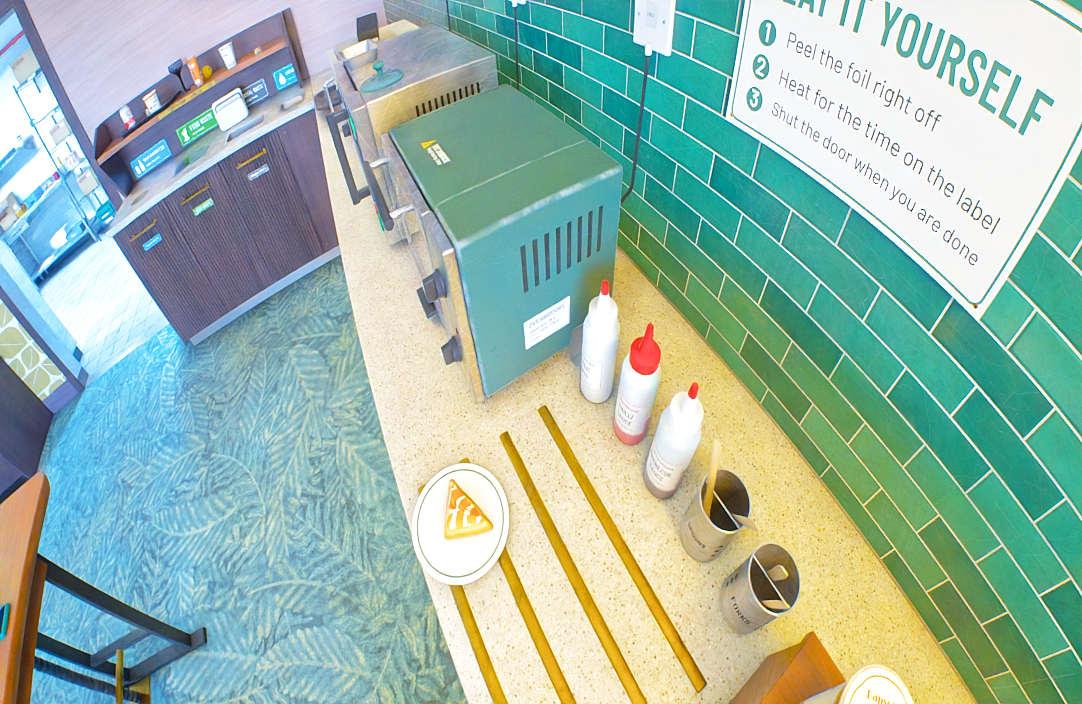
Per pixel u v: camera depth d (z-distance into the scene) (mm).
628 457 606
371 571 1411
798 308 495
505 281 534
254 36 1901
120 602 926
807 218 436
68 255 3882
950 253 272
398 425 679
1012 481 245
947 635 342
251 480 1663
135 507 1589
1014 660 241
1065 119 135
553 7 761
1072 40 111
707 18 458
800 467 554
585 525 554
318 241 2378
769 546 412
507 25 966
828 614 428
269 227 2139
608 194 548
